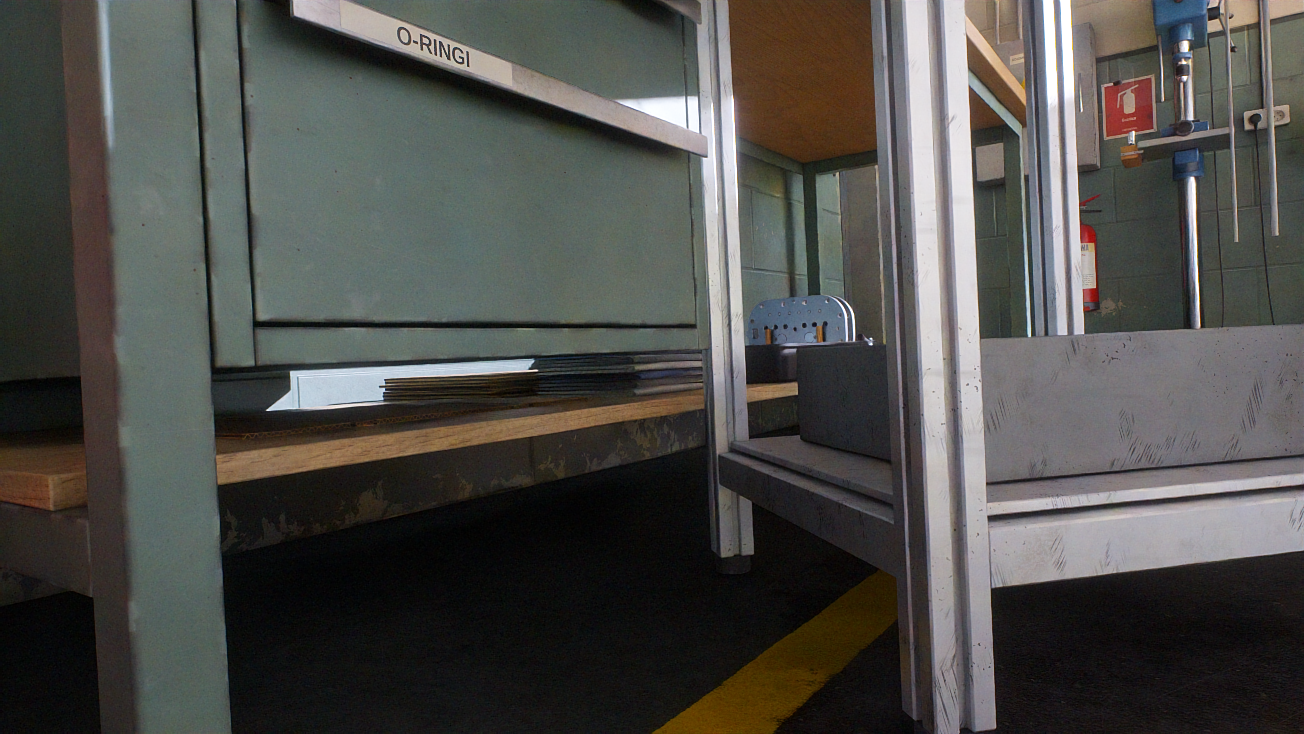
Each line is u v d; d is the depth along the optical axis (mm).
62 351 533
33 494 450
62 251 527
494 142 584
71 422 967
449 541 1133
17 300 579
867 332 3927
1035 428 555
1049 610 726
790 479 680
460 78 559
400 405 973
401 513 1353
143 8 390
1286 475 532
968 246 461
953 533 467
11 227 580
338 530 1249
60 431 848
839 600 784
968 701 465
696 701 571
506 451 1558
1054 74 973
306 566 1026
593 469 1773
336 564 1029
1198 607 714
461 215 556
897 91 464
